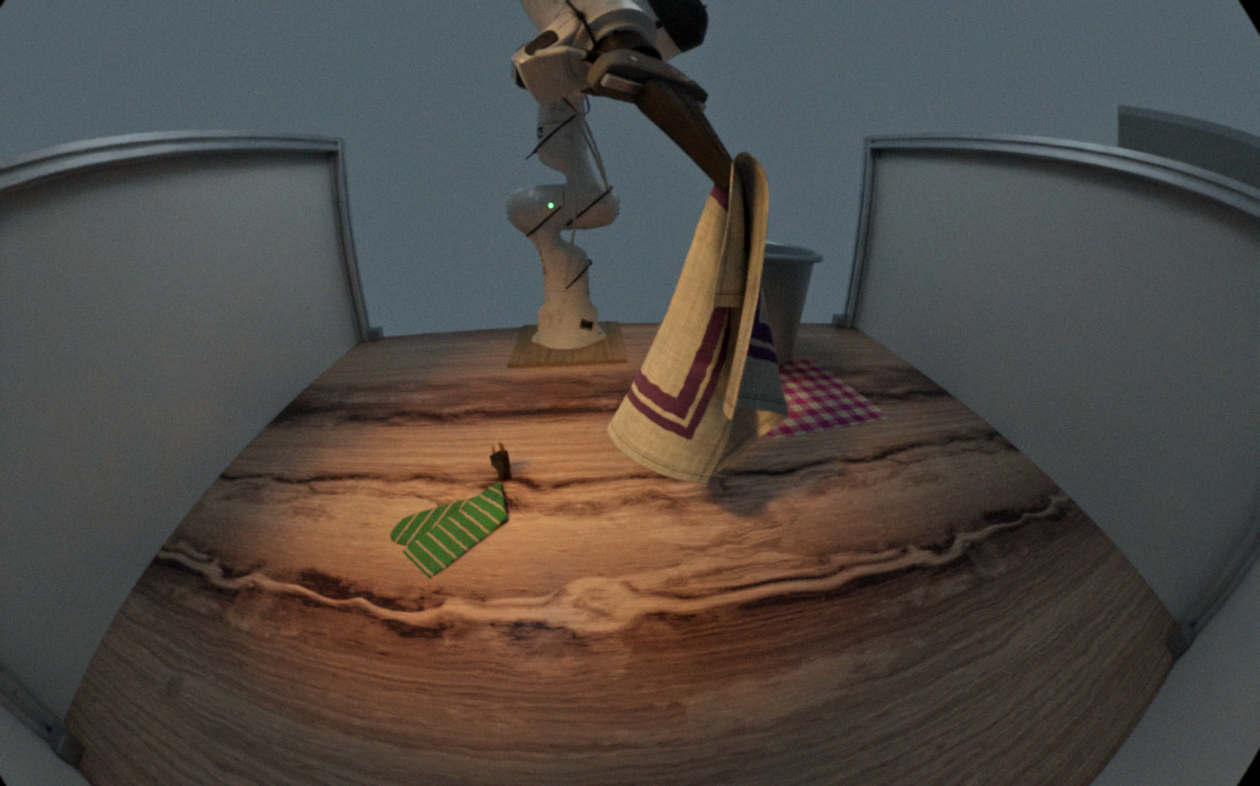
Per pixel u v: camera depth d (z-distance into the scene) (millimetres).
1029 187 479
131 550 280
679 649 348
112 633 186
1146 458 278
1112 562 295
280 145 589
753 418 388
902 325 976
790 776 221
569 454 634
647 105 261
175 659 216
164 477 382
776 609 381
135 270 312
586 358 932
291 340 774
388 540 457
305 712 236
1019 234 537
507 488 560
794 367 921
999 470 542
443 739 251
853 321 1198
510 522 502
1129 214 267
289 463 576
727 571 432
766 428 384
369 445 639
